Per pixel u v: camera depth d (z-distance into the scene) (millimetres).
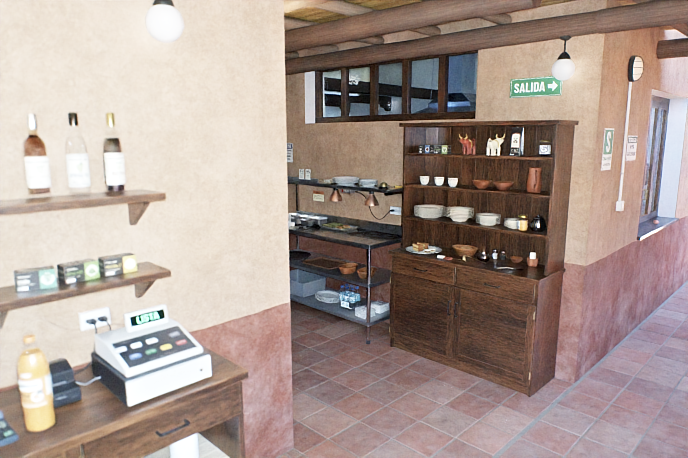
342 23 3480
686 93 5233
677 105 5406
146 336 1976
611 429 3214
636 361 4191
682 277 6290
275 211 2713
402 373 4005
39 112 1863
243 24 2428
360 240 4566
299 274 5754
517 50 3789
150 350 1899
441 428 3243
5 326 1872
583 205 3603
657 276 5311
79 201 1799
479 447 3040
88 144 2001
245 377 2061
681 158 5446
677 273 6037
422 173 4494
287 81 5671
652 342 4579
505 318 3662
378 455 2969
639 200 4454
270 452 2909
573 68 3420
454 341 3997
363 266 5085
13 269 1868
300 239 5874
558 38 3467
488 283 3717
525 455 2959
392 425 3280
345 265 4926
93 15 1951
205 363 1966
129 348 1891
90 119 1994
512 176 3939
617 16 3131
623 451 2986
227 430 2194
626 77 3791
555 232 3561
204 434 2355
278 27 2574
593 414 3392
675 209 5550
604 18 3184
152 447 1818
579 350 3806
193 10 2239
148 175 2192
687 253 6324
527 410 3451
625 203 4165
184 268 2373
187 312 2413
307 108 5556
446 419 3347
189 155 2317
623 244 4272
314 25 3705
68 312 2027
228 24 2371
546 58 3647
